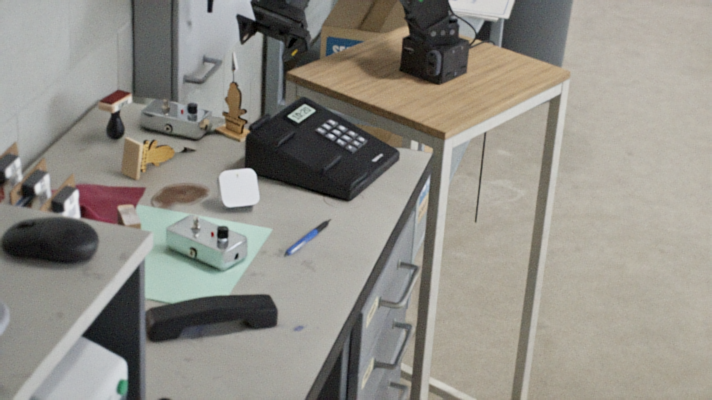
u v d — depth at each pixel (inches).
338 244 88.27
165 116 99.84
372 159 96.78
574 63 217.18
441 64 107.42
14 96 91.95
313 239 88.63
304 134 96.59
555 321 151.95
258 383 74.78
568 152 189.18
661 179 183.78
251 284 83.46
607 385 142.03
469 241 166.16
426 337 108.12
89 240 65.34
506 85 108.89
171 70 110.23
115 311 70.28
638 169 185.96
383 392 99.67
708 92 210.41
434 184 102.85
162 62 110.01
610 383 142.37
